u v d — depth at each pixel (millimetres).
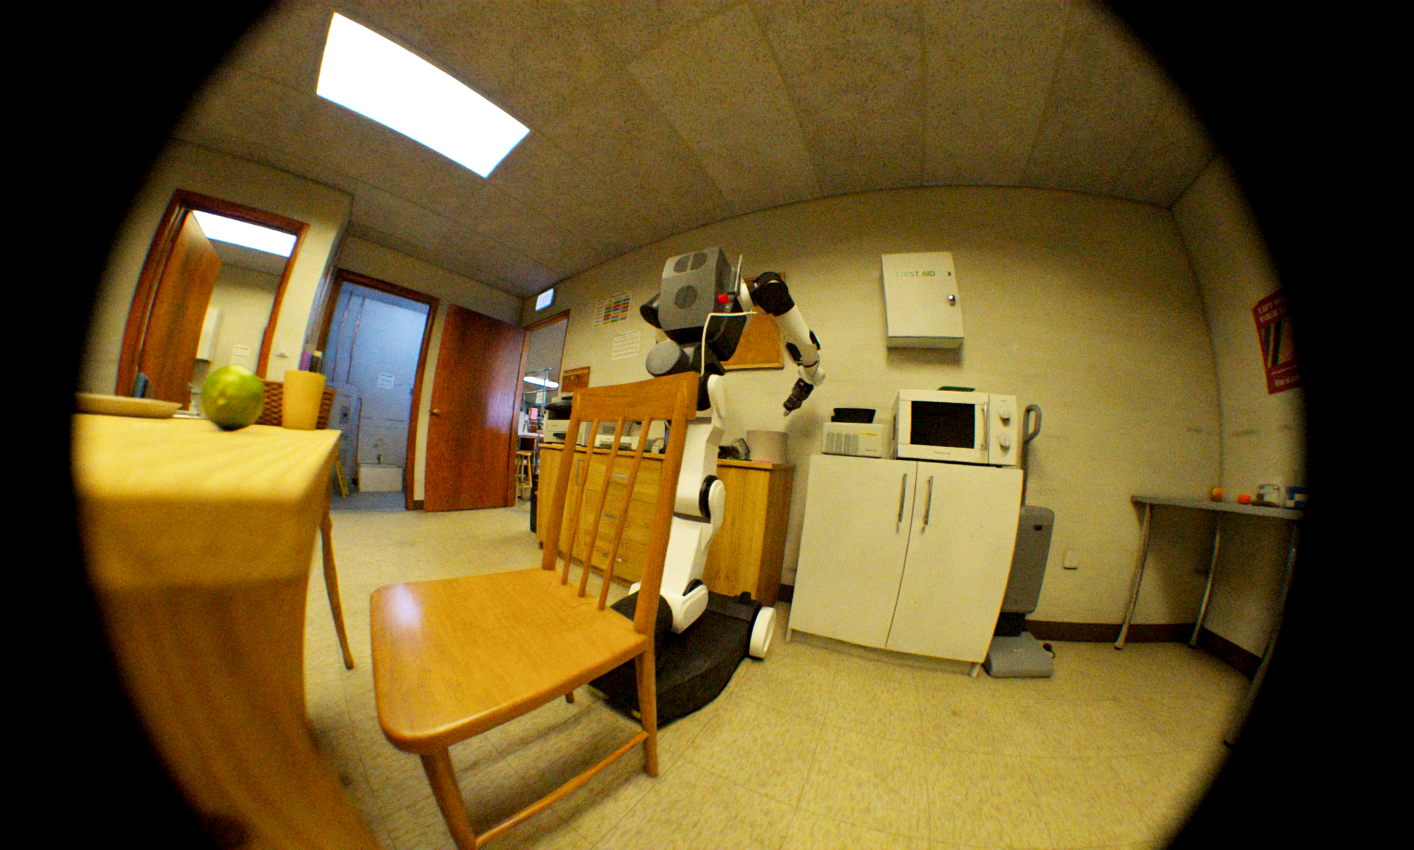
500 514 2808
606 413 676
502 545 1963
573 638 428
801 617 1120
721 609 1092
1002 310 1039
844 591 1045
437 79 629
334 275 1477
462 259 2244
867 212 1380
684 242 2038
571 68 759
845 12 438
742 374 1770
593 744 587
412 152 995
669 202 1732
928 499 883
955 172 1005
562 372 2661
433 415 2382
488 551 1800
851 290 1451
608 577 540
